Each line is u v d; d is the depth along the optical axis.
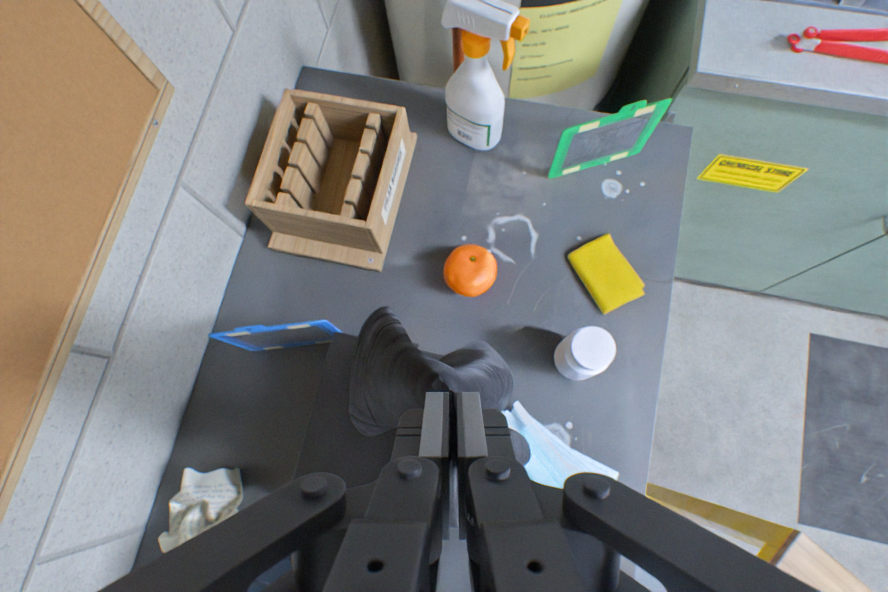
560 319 0.627
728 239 1.119
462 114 0.628
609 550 0.087
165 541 0.569
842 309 1.451
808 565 0.609
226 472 0.594
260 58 0.635
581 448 0.589
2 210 0.343
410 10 0.800
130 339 0.509
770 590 0.068
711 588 0.068
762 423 1.390
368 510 0.086
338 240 0.636
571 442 0.591
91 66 0.388
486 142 0.666
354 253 0.653
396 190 0.644
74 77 0.375
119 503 0.545
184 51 0.499
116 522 0.547
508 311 0.634
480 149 0.686
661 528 0.080
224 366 0.640
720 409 1.406
